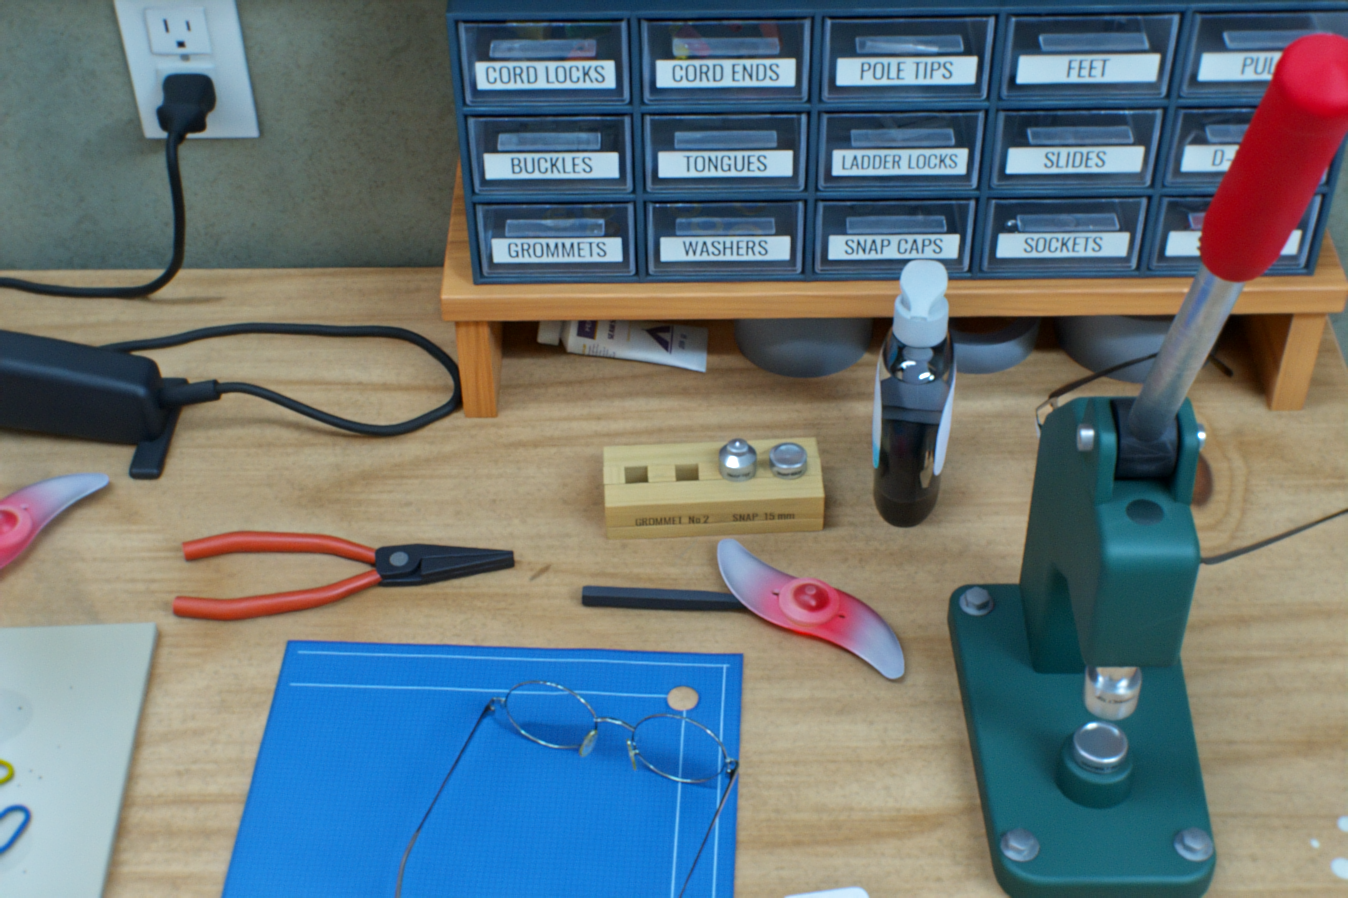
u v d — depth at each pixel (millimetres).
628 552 1145
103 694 1065
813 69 1064
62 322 1299
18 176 1307
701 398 1238
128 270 1337
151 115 1270
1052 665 1043
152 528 1164
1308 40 625
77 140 1288
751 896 979
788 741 1046
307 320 1297
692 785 1026
